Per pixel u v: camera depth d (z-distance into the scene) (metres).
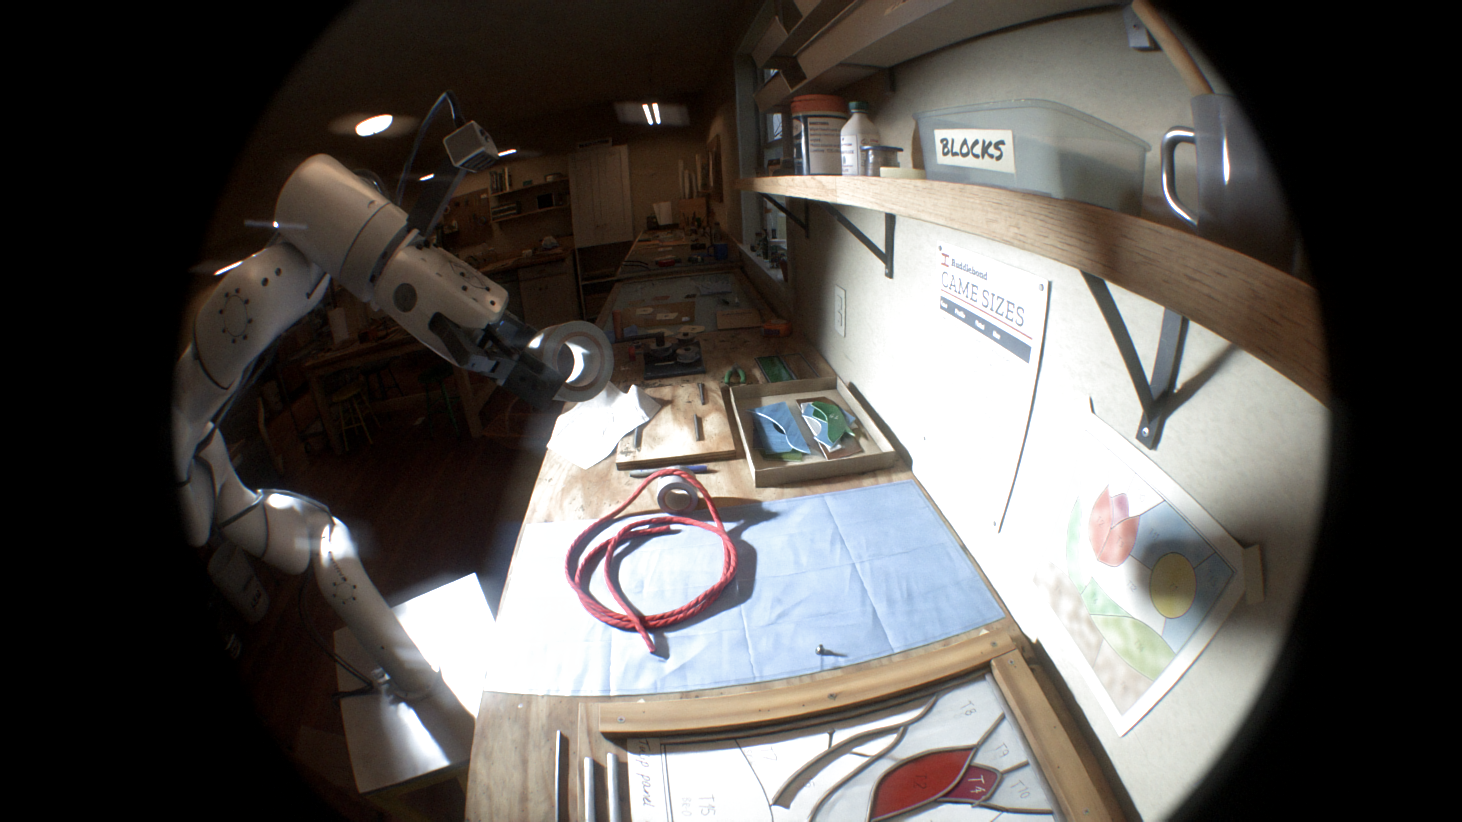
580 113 4.127
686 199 4.545
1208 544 0.224
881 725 0.405
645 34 2.154
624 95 3.940
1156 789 0.196
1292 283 0.058
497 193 4.173
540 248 4.309
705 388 1.149
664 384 1.230
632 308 2.042
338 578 0.448
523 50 1.929
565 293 4.442
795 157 0.821
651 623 0.560
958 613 0.549
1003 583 0.559
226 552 1.139
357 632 0.486
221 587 0.968
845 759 0.374
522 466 2.547
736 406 1.024
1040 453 0.479
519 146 4.153
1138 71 0.199
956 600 0.569
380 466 2.549
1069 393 0.419
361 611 0.484
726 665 0.512
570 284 4.477
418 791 0.811
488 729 0.398
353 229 0.227
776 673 0.499
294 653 1.106
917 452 0.822
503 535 2.016
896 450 0.916
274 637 1.127
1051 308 0.428
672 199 4.768
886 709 0.423
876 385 0.985
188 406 0.185
